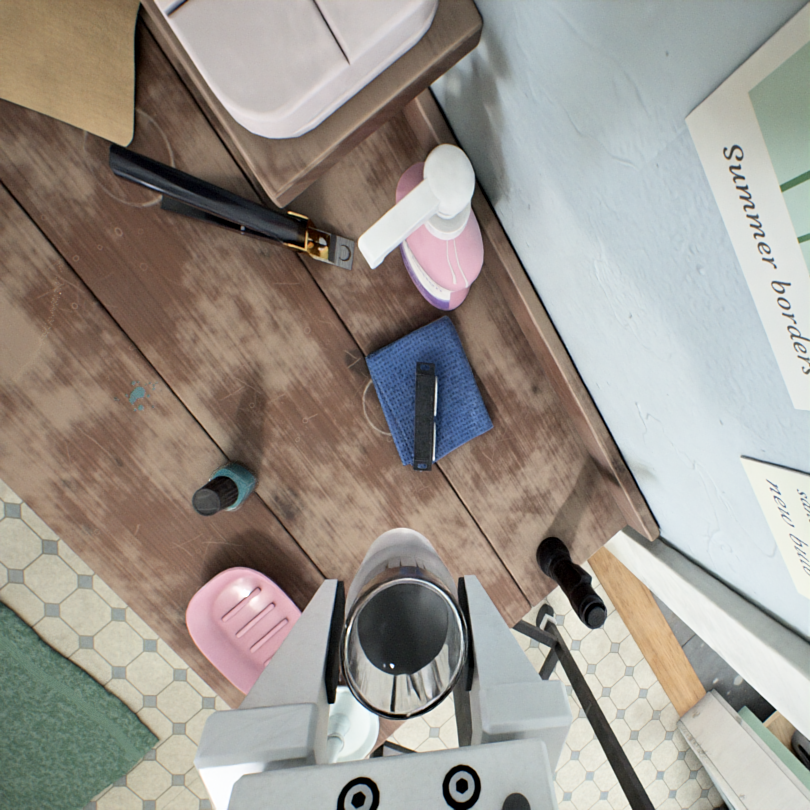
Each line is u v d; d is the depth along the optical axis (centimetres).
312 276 42.8
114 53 35.2
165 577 44.6
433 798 9.7
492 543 51.3
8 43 33.8
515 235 38.3
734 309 19.7
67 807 128.1
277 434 44.2
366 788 9.6
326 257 41.7
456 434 46.8
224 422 43.0
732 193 16.2
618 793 172.2
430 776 10.0
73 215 37.6
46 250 37.7
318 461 45.5
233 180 39.5
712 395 25.2
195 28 19.6
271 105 20.7
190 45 19.6
